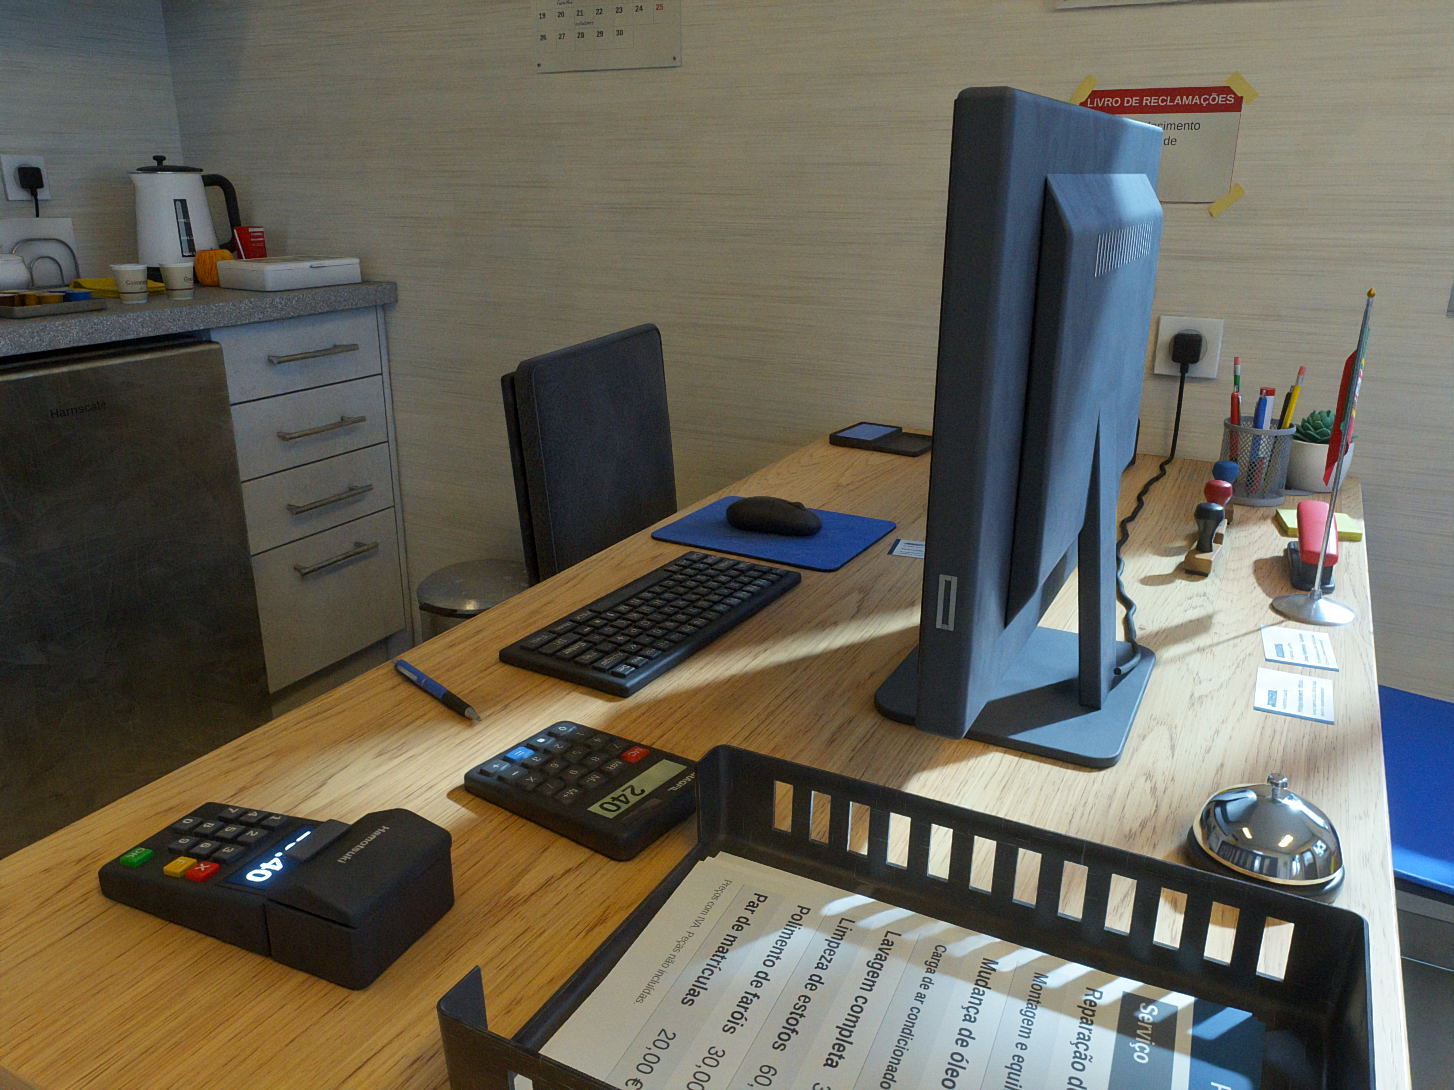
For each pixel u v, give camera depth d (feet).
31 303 5.686
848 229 5.758
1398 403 4.804
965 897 1.998
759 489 4.708
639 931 1.944
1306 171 4.729
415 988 1.827
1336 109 4.618
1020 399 2.053
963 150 1.760
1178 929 1.974
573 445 4.803
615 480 5.253
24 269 6.348
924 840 2.011
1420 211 4.578
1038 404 2.075
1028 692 2.808
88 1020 1.756
